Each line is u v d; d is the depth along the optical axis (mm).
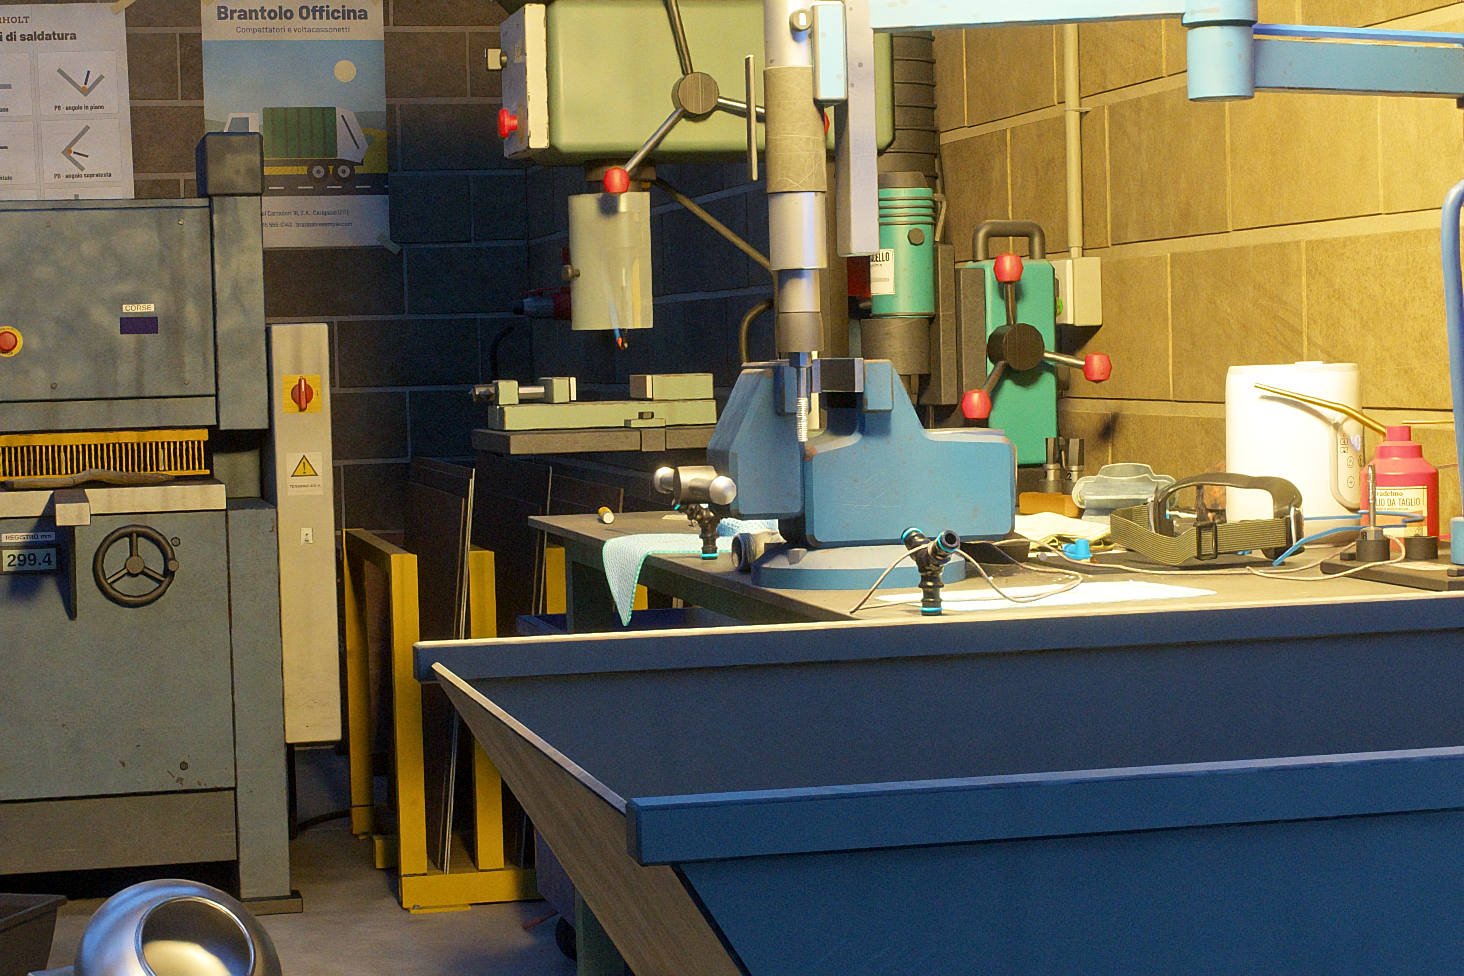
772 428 2534
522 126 4106
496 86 8280
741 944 1166
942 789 1174
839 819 1164
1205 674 1935
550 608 5841
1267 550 2718
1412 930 1233
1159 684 1928
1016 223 3720
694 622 5345
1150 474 3390
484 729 1698
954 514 2570
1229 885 1213
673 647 1843
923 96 4242
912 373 3638
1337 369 2846
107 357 5883
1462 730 1980
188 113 8088
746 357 4604
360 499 8238
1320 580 2484
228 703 5797
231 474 6196
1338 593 2356
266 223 8144
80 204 5879
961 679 1897
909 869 1181
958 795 1175
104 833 5781
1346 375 2851
